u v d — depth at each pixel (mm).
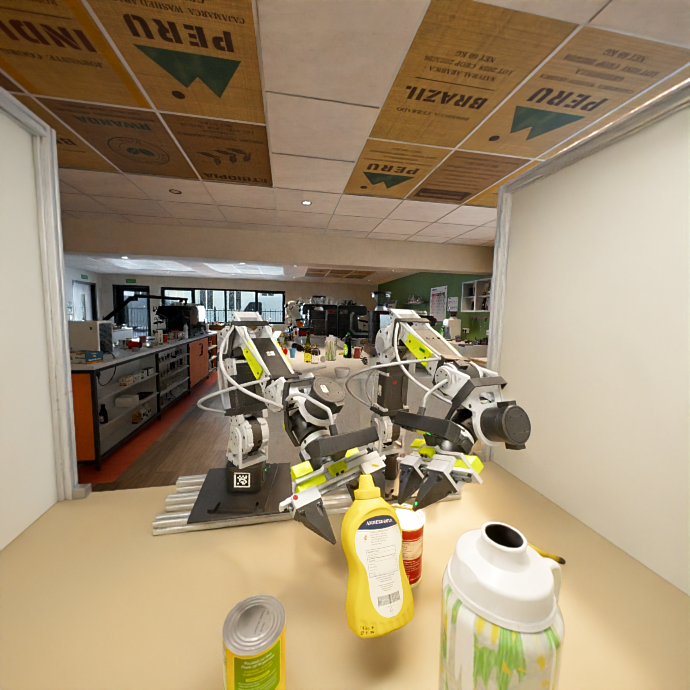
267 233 4353
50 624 472
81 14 1197
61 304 739
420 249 4773
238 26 1233
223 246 4268
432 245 4800
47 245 719
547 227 831
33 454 693
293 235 4418
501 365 1000
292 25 1212
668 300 574
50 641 448
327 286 11520
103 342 3047
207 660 428
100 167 2499
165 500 737
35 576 555
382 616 402
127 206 3408
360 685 403
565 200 779
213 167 2454
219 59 1397
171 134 2001
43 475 723
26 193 673
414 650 447
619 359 656
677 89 538
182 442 3196
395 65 1396
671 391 569
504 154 2159
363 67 1411
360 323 11885
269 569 582
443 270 4909
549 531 702
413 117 1777
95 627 469
